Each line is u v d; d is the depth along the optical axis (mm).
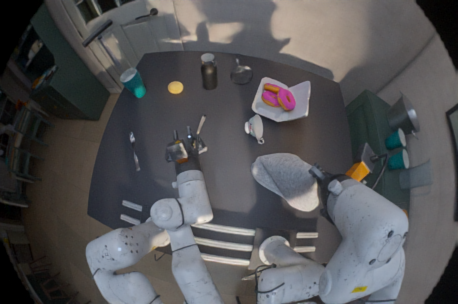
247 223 565
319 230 560
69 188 1175
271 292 217
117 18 539
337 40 587
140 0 456
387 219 77
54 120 1403
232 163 620
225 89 707
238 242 545
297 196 454
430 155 297
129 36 742
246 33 749
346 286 88
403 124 429
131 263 240
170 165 609
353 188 158
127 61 1017
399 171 476
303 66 907
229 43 850
